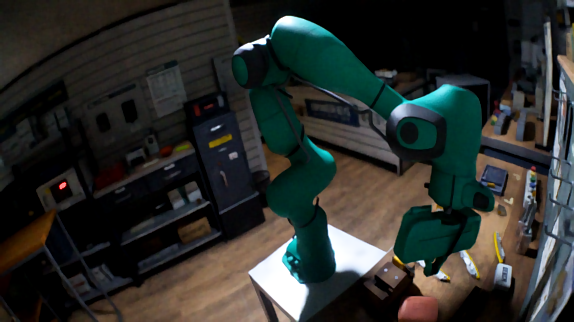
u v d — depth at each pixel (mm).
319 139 3579
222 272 1849
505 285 312
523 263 338
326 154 721
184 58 2076
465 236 346
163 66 1995
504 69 2996
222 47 2220
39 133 1449
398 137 360
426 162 412
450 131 308
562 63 263
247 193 2185
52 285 1466
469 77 1914
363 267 765
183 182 2079
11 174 1385
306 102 3521
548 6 1189
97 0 1734
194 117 1880
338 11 5766
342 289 714
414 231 338
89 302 1663
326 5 5544
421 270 493
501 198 552
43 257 1328
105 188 1589
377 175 2501
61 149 1664
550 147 523
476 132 284
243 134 2526
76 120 1706
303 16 5318
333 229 983
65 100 1599
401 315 395
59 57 1487
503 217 490
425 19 3667
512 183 575
